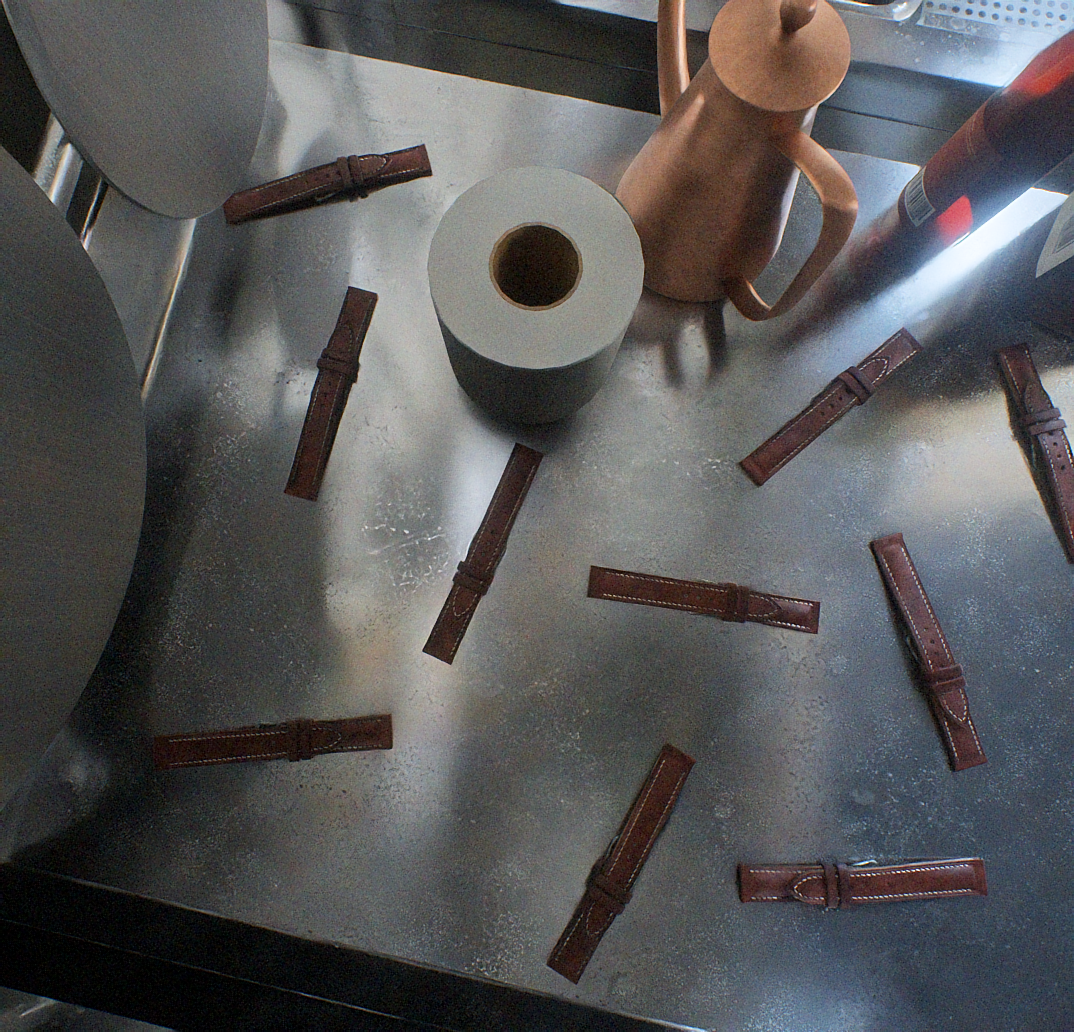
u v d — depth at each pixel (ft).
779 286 1.353
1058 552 1.277
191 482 1.302
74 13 0.835
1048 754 1.225
